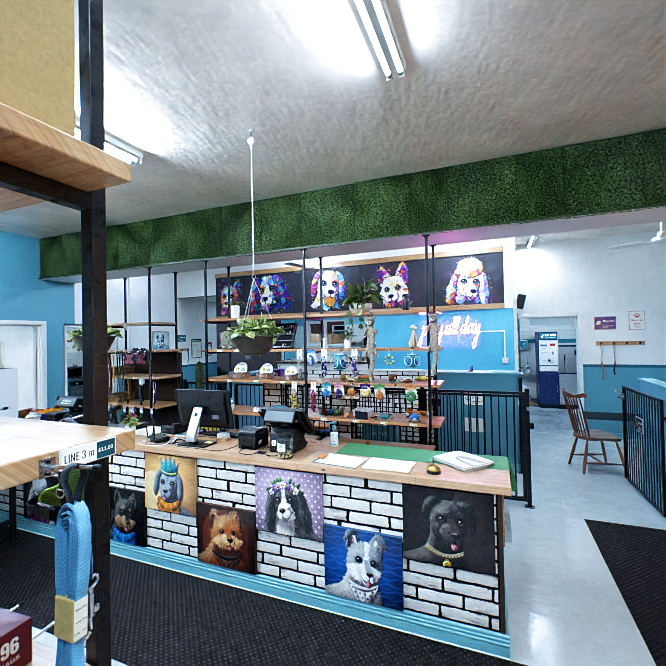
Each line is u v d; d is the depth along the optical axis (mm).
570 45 2203
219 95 2590
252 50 2192
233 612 2552
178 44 2136
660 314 6333
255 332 2921
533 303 7029
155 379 5206
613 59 2324
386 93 2605
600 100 2733
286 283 7569
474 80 2490
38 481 3658
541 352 9312
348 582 2491
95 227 604
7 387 3459
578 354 6762
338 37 2109
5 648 566
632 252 6478
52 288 6206
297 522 2631
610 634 2306
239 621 2470
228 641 2308
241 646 2269
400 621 2368
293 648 2246
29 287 5898
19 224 5304
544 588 2733
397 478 2363
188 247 4951
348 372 7054
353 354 4115
